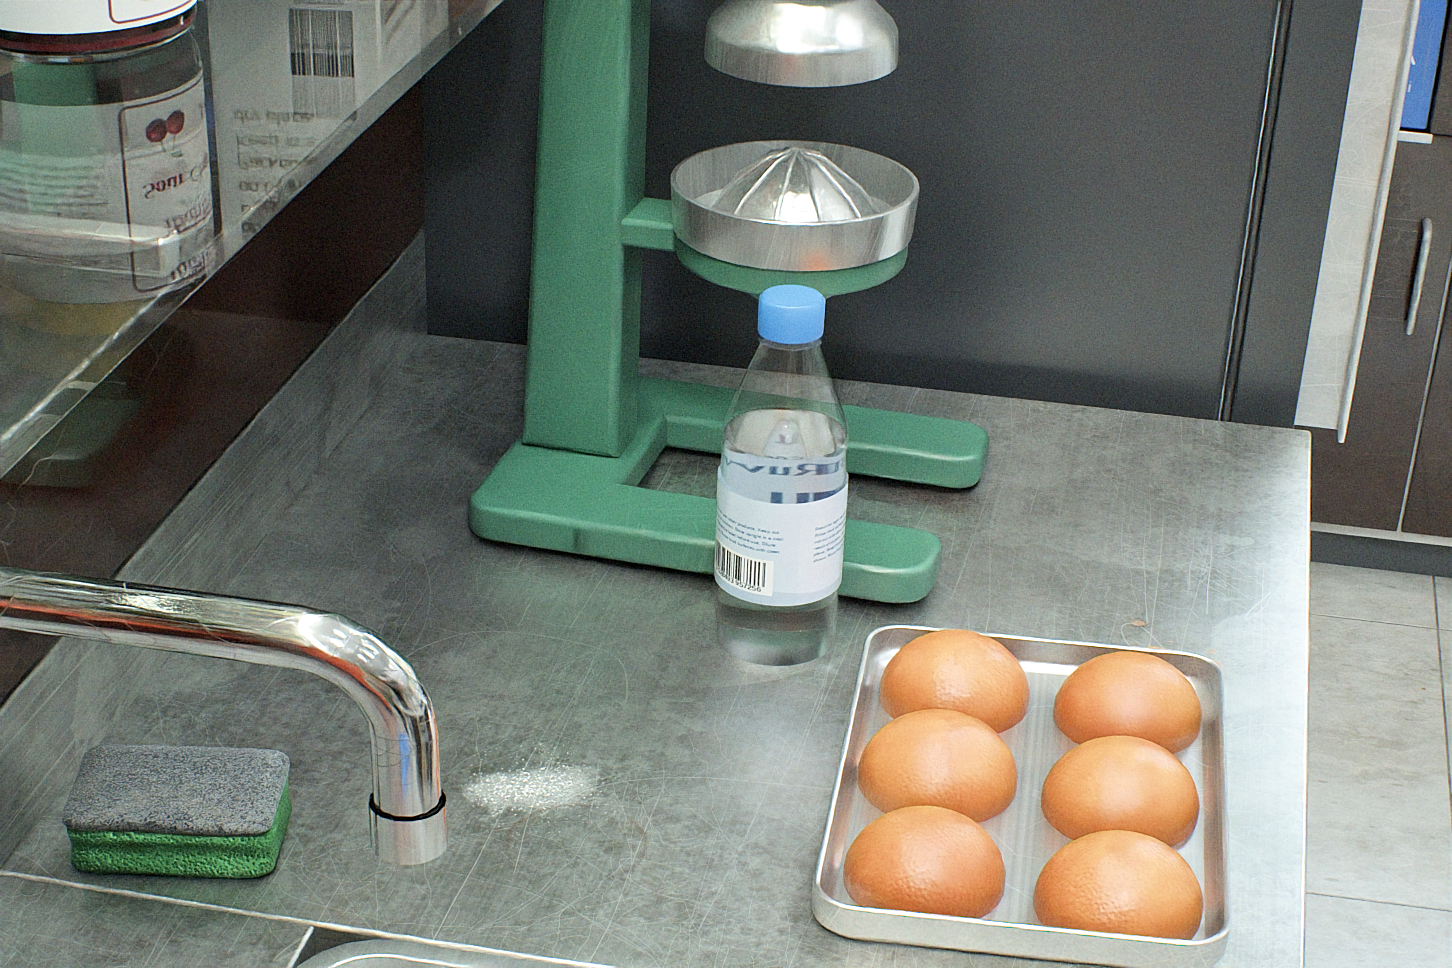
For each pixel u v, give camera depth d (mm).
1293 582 1368
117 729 1204
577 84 1303
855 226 1272
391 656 737
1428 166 2801
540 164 1334
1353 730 2806
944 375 1610
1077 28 1473
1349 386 1572
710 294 1614
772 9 1242
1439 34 2725
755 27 1242
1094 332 1573
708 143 1560
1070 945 1053
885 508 1434
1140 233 1532
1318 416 1608
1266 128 1492
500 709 1231
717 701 1244
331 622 733
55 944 1053
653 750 1202
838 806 1149
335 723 1215
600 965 1054
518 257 1629
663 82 1545
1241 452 1512
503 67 1561
